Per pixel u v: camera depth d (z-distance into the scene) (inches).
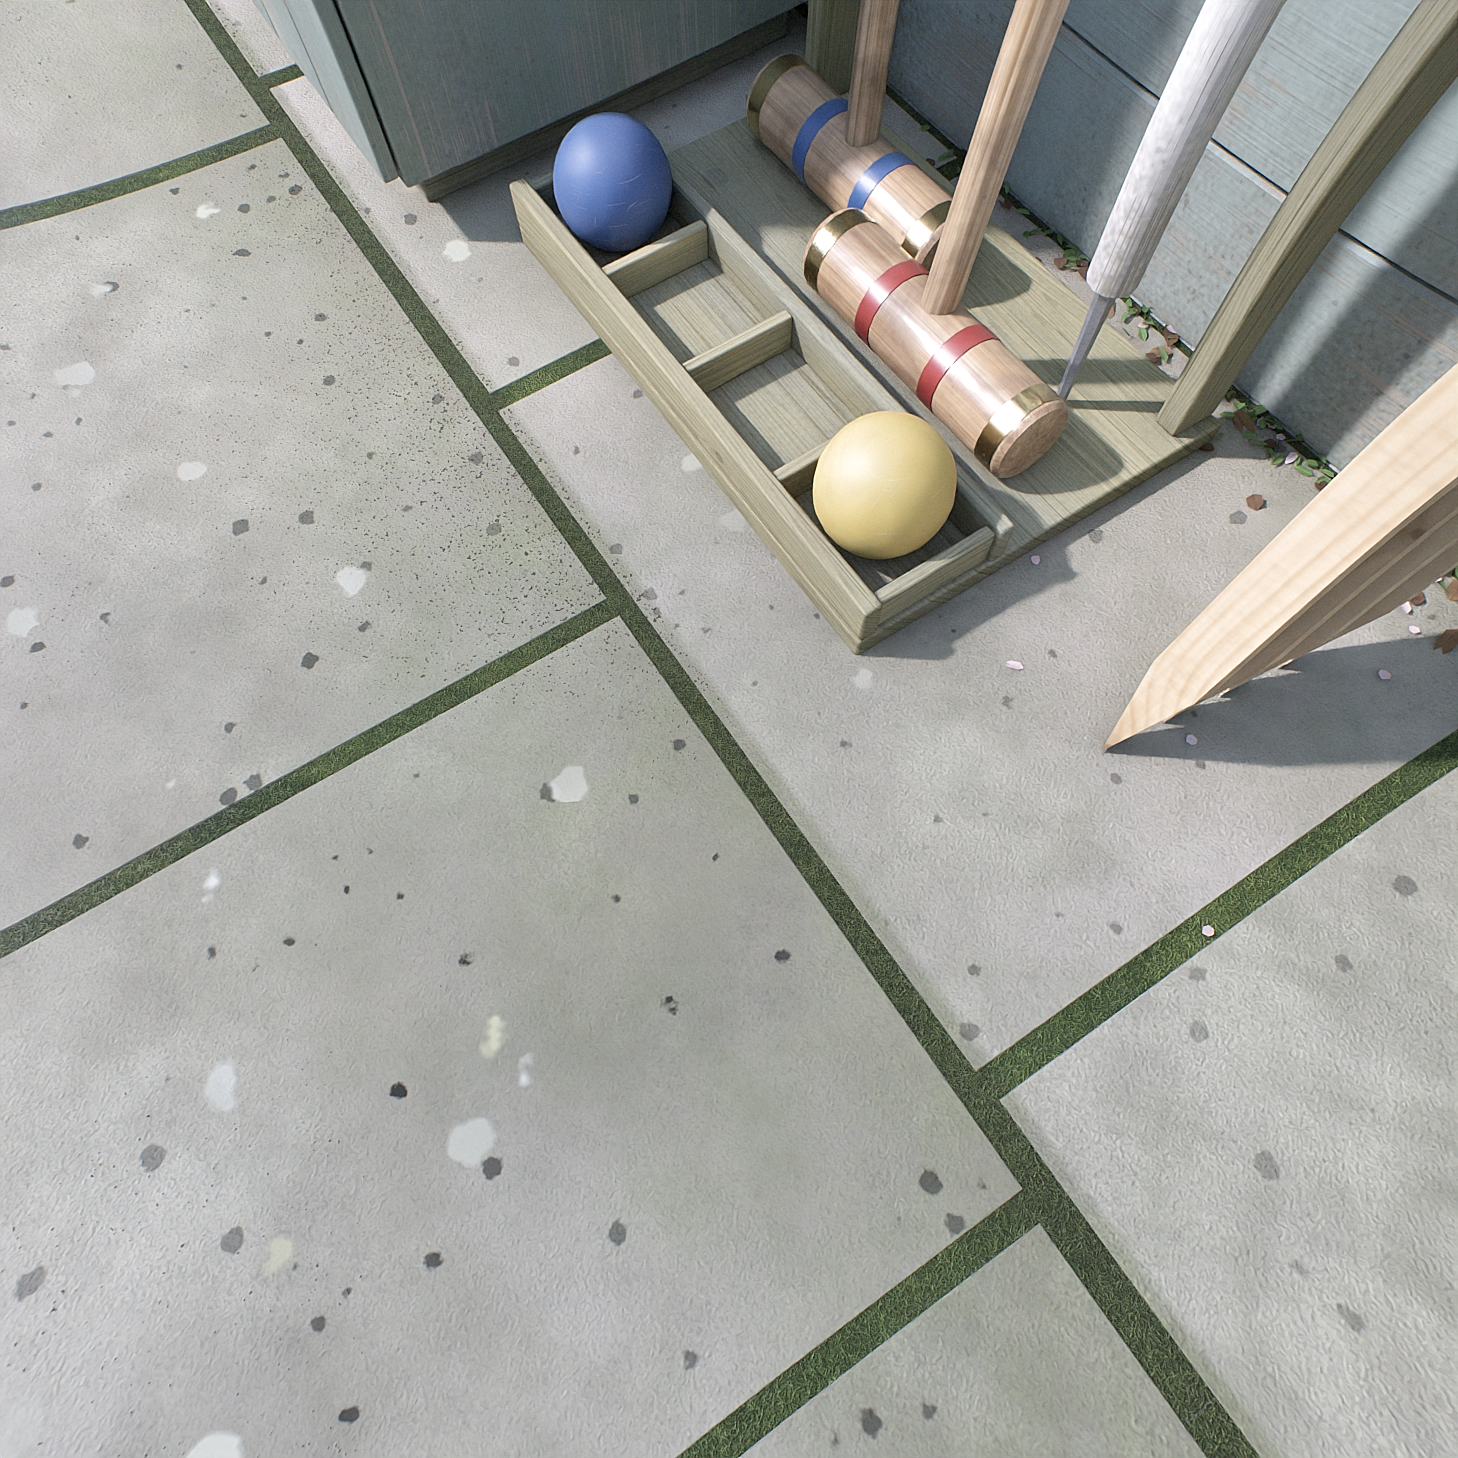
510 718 24.56
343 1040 21.54
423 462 27.98
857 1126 20.42
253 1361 19.20
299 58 31.11
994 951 21.75
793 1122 20.50
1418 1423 18.38
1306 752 23.35
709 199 30.78
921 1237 19.55
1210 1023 20.97
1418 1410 18.44
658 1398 18.65
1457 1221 19.46
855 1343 18.90
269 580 26.54
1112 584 25.43
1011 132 21.07
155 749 24.62
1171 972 21.45
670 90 34.00
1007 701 24.20
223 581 26.59
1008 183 31.26
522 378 29.14
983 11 28.98
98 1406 19.15
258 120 34.16
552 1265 19.61
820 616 25.41
